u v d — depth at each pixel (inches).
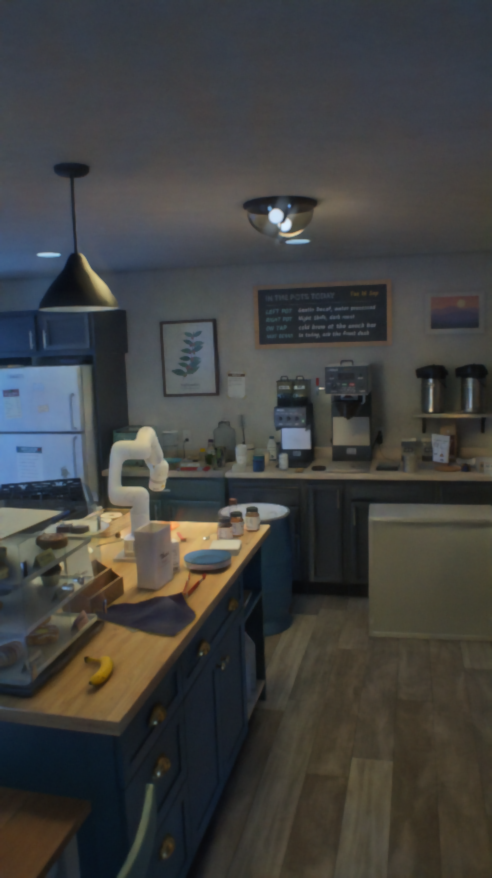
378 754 114.18
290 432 199.15
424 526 156.08
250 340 205.98
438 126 77.35
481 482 173.05
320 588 190.20
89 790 65.81
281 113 71.88
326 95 66.86
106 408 200.25
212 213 125.44
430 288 191.81
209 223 135.50
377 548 158.99
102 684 69.14
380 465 184.65
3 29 50.04
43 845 55.31
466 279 189.21
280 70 60.30
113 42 53.35
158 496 194.94
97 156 85.53
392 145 84.75
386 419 200.02
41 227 132.50
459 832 94.26
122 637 80.62
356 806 101.01
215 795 95.94
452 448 192.54
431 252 188.76
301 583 188.16
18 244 151.75
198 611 88.12
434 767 109.81
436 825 96.01
